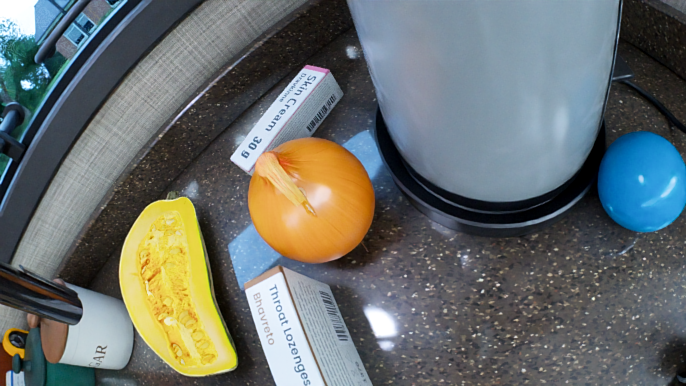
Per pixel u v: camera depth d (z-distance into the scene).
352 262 0.222
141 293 0.208
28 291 0.055
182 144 0.320
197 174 0.330
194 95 0.299
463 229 0.192
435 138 0.144
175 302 0.214
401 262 0.209
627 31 0.188
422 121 0.140
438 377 0.166
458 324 0.177
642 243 0.142
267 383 0.203
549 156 0.127
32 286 0.057
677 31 0.136
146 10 0.210
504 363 0.154
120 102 0.259
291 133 0.266
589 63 0.085
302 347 0.141
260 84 0.329
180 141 0.316
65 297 0.073
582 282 0.154
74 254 0.303
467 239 0.198
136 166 0.299
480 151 0.134
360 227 0.184
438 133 0.139
